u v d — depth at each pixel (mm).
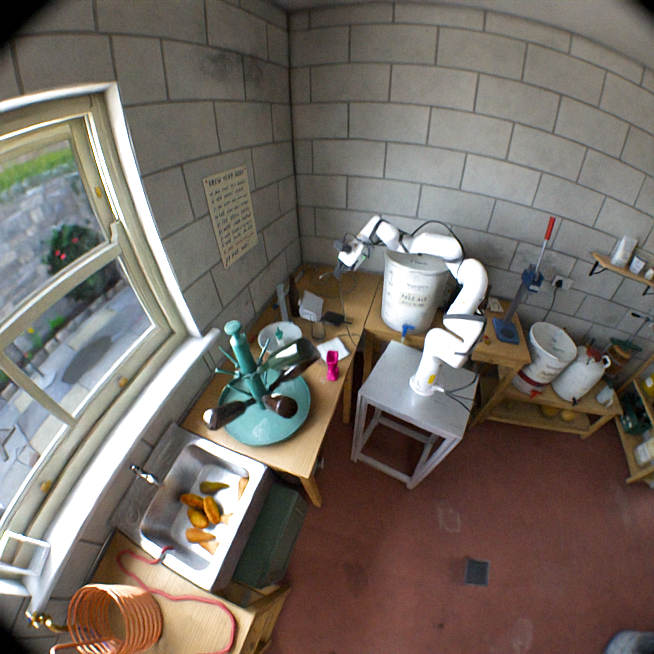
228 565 642
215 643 409
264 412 1027
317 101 1134
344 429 1914
